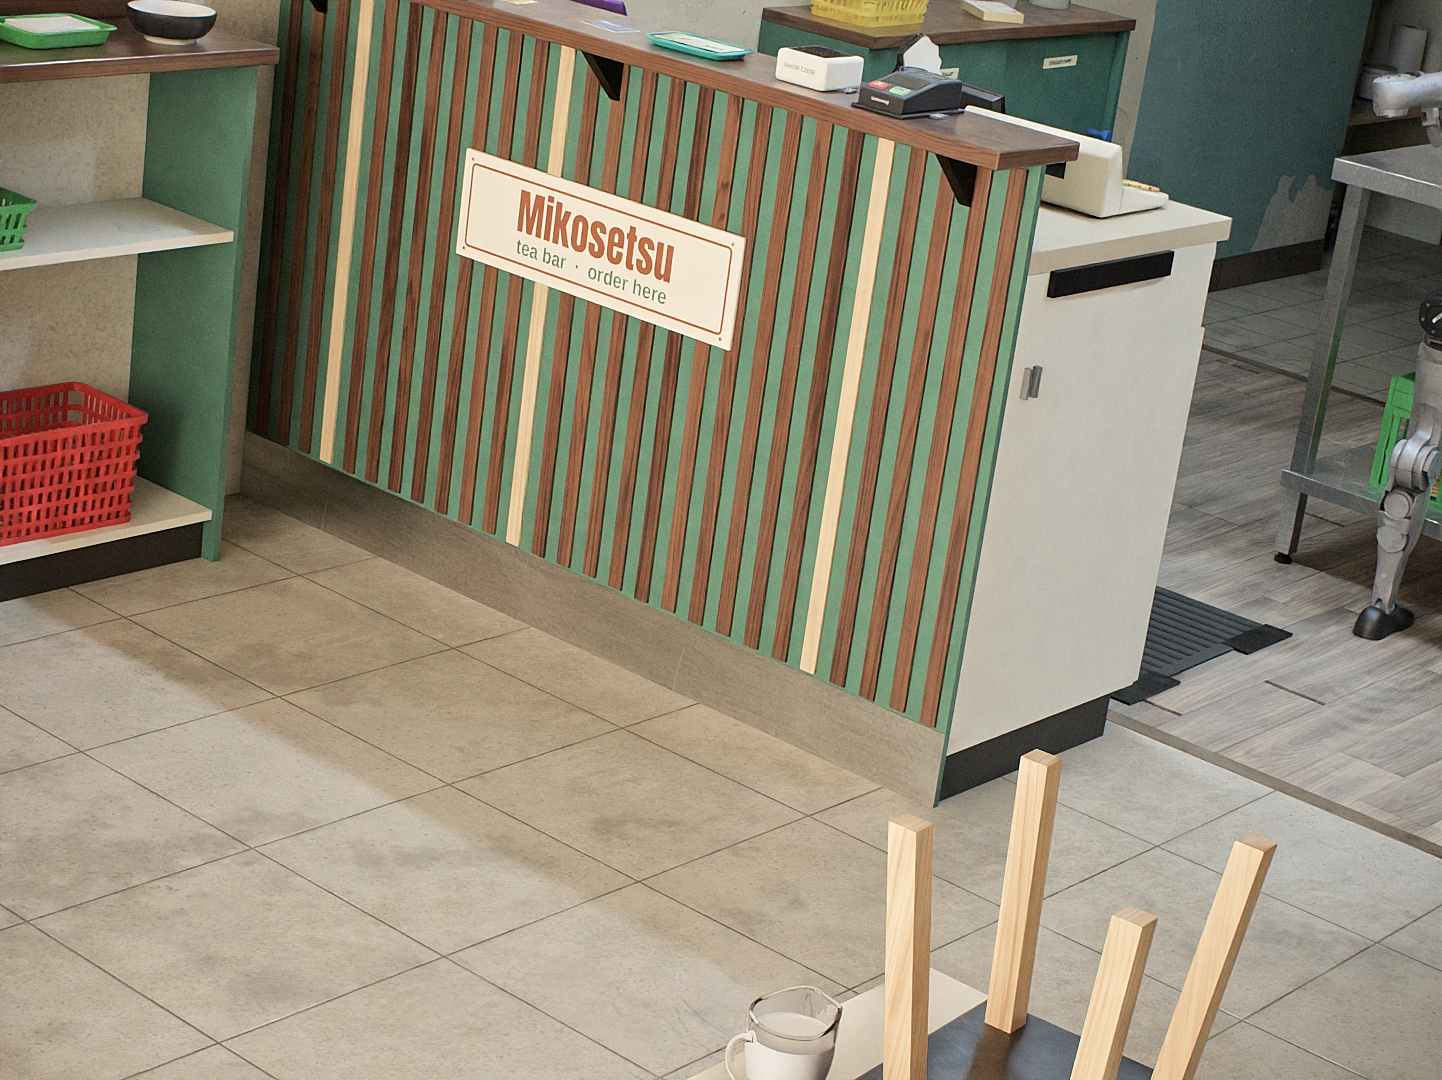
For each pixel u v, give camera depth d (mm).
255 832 4269
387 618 5137
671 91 4754
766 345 4716
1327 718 5274
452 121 5094
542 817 4447
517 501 5151
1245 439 6944
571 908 4172
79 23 4798
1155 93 7777
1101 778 4875
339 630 5055
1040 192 4340
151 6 4955
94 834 4194
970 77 6567
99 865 4105
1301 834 4761
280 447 5553
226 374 5165
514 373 5111
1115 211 4680
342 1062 3684
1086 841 4625
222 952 3914
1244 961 4291
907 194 4480
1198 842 4677
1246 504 6449
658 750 4745
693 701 4961
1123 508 4835
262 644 4950
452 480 5261
